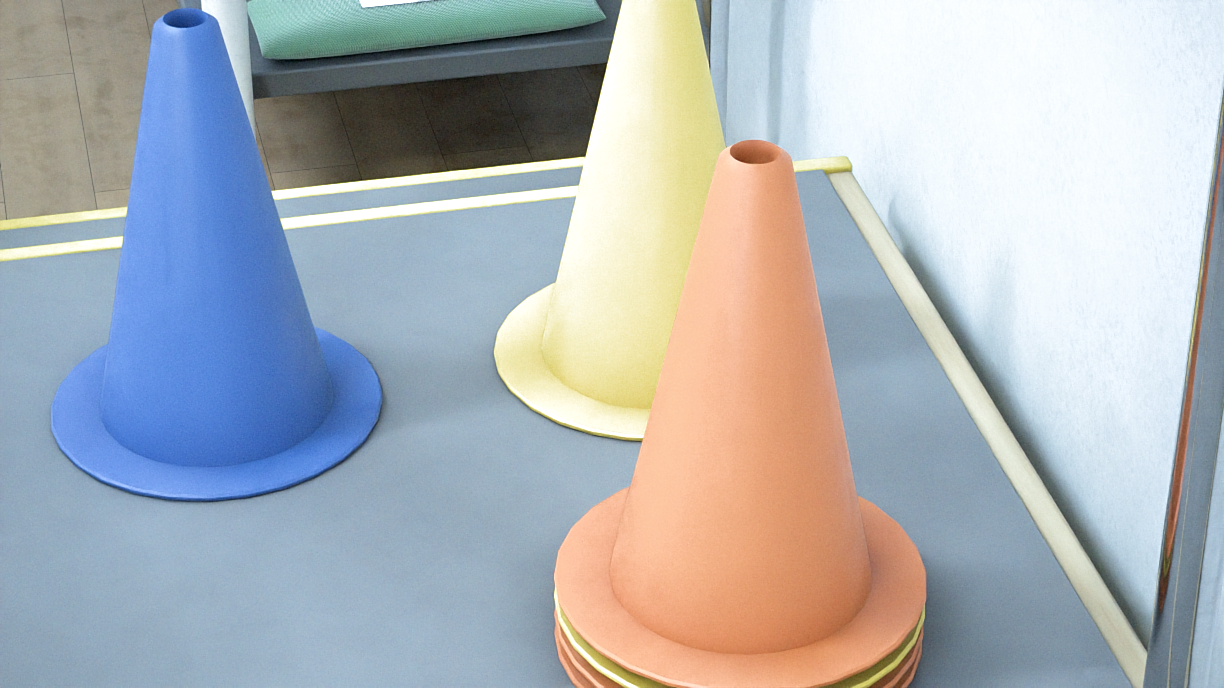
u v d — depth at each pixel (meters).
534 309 1.634
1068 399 1.550
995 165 1.620
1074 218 1.509
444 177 2.051
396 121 2.415
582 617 1.347
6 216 2.280
